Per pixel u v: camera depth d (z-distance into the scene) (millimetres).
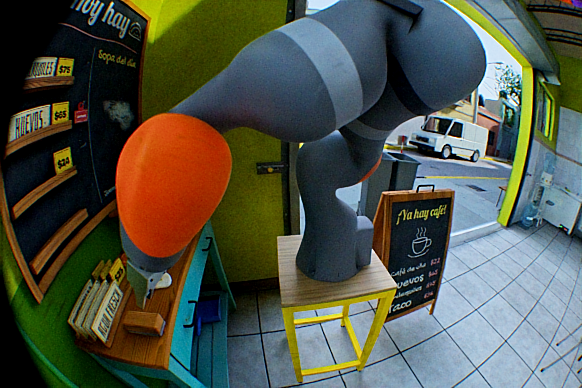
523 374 645
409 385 841
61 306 155
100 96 331
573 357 465
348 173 536
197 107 201
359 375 931
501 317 1164
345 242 628
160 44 616
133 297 395
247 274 1452
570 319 821
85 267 320
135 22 329
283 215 1338
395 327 1239
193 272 643
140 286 213
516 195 2410
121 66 393
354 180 564
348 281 651
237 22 732
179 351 370
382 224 1118
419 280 1164
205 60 783
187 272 570
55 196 191
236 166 1112
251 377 865
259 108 168
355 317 1328
